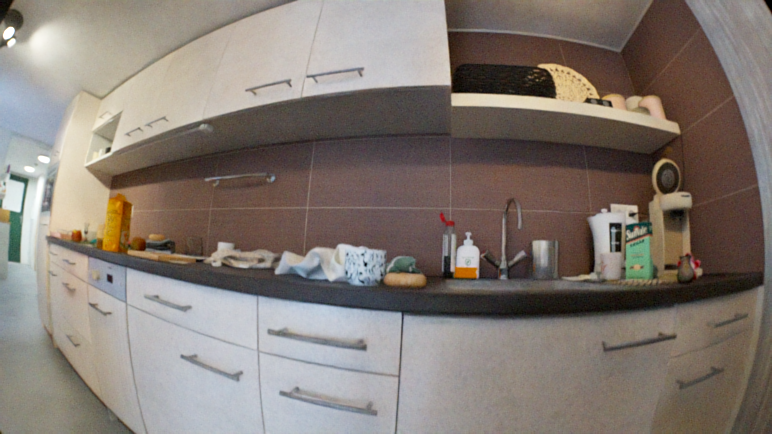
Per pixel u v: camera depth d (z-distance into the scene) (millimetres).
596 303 421
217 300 589
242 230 1284
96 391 711
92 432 534
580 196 1011
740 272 392
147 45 1057
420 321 500
